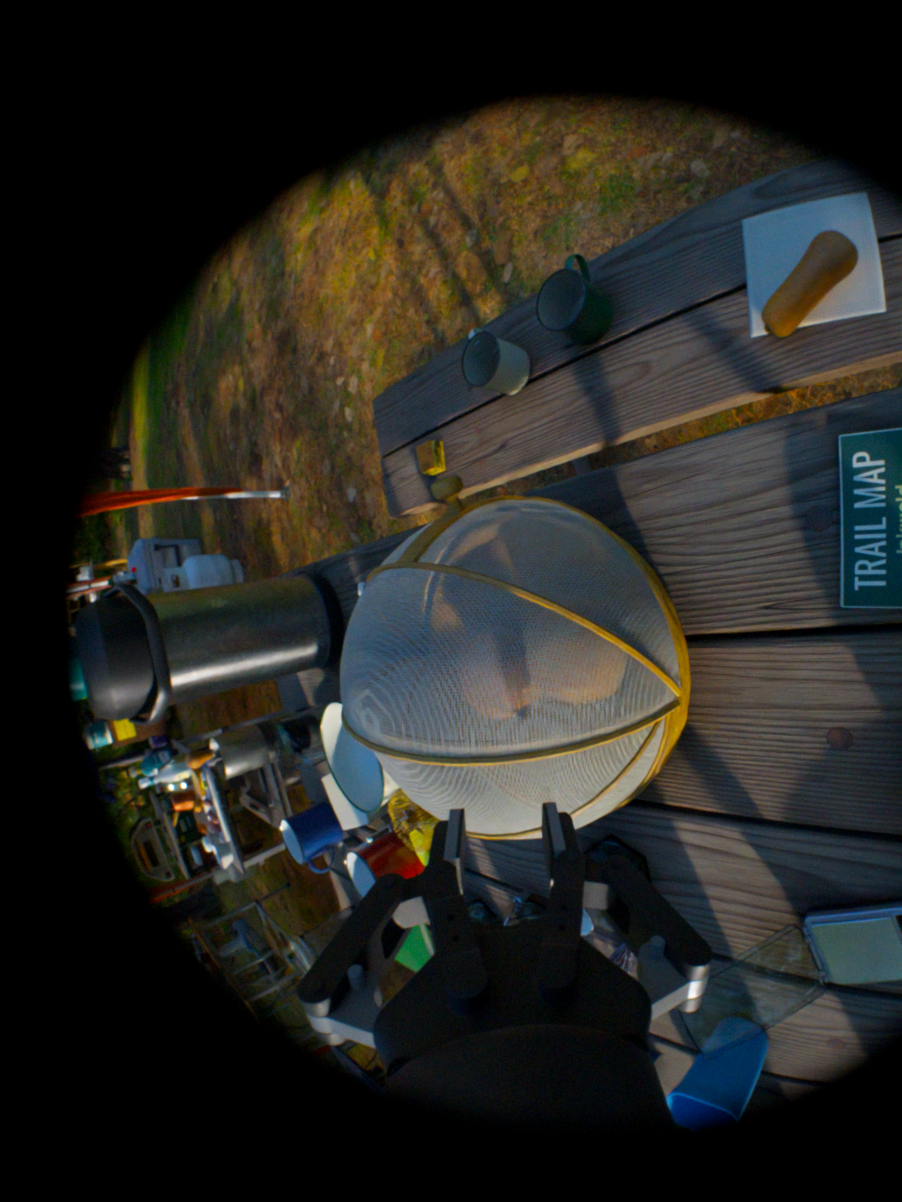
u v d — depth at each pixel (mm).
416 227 1449
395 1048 106
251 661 536
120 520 6013
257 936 4978
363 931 142
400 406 961
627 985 131
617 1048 97
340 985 122
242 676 537
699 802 362
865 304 478
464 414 869
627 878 176
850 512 265
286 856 3390
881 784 283
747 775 335
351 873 603
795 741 312
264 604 553
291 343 2044
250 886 4548
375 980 132
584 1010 123
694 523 327
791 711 310
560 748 254
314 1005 113
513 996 126
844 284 485
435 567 273
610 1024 119
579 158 1073
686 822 372
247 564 2737
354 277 1687
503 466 824
